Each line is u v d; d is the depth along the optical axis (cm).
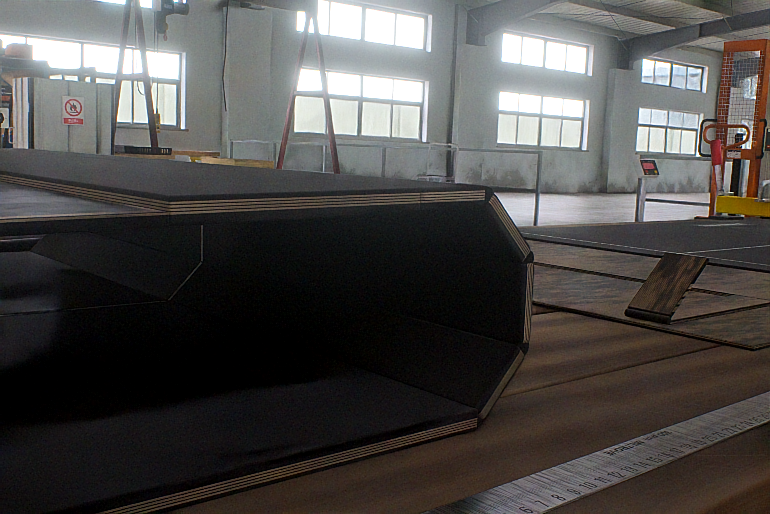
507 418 43.4
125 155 740.3
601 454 38.4
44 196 34.3
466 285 44.9
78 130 667.3
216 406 39.7
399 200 36.1
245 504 31.7
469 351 44.0
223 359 48.4
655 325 67.5
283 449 34.5
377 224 48.4
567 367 54.5
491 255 43.1
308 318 53.7
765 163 812.3
